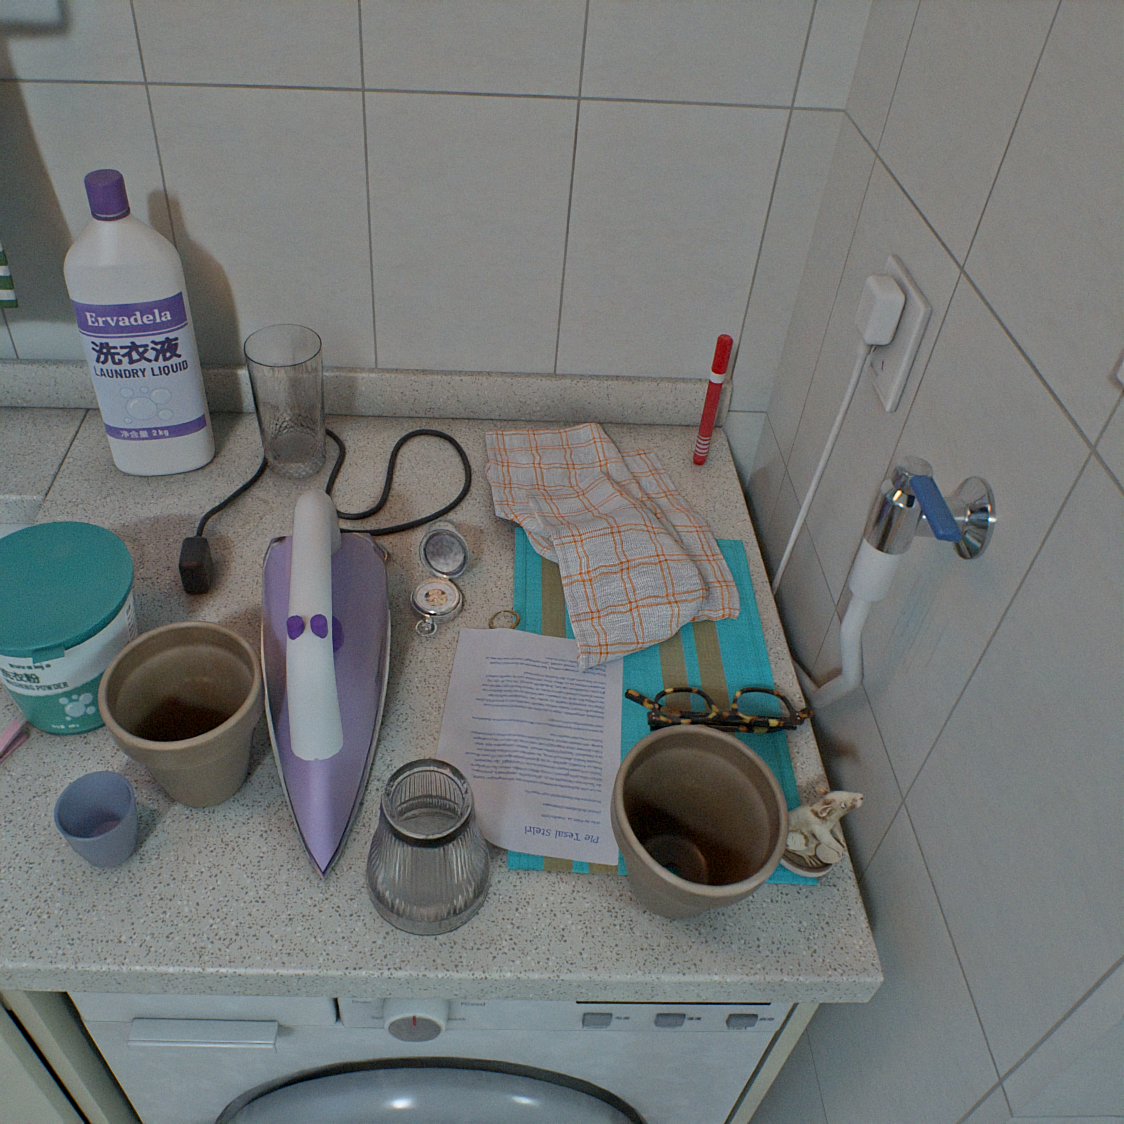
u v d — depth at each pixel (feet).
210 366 3.355
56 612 2.246
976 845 2.035
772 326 3.299
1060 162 1.779
